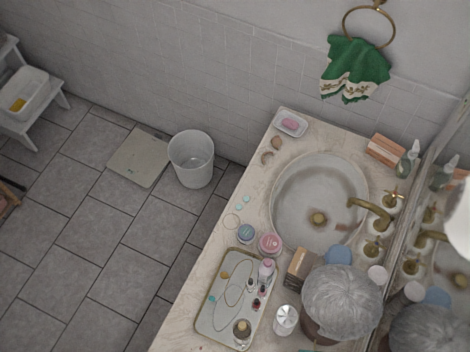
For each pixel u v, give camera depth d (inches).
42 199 103.45
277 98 80.06
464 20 52.94
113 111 114.19
